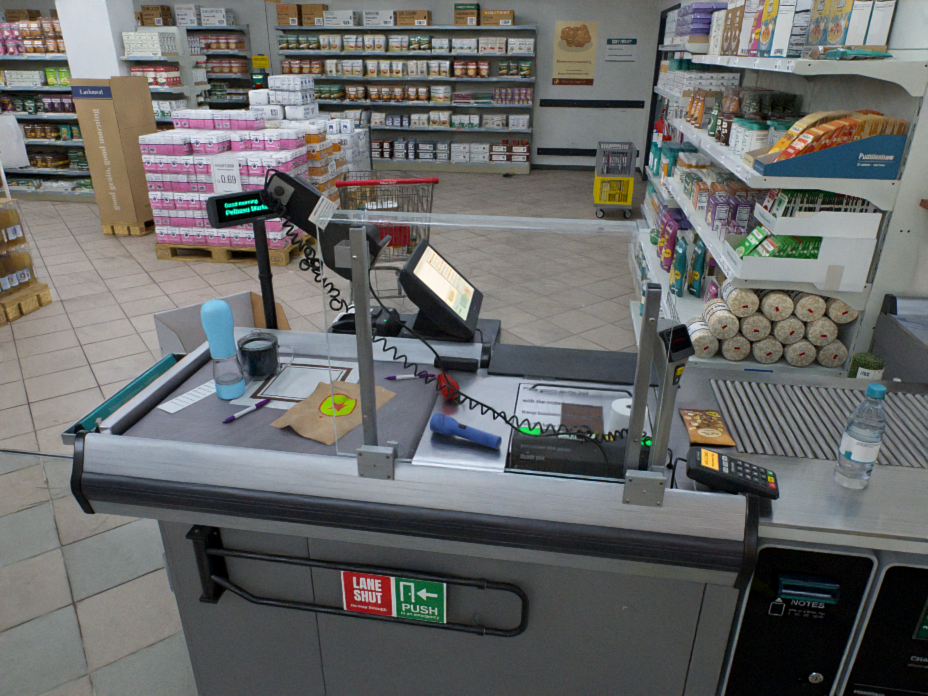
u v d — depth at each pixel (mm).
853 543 1198
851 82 2508
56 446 3061
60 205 7735
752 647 1333
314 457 1295
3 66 7780
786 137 2308
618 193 7076
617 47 9328
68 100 7490
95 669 1964
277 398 1623
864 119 2062
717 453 1303
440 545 1287
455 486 1251
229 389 1598
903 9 2144
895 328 2110
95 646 2040
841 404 1607
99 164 6217
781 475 1338
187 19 9737
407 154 10076
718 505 1183
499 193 8476
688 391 1666
